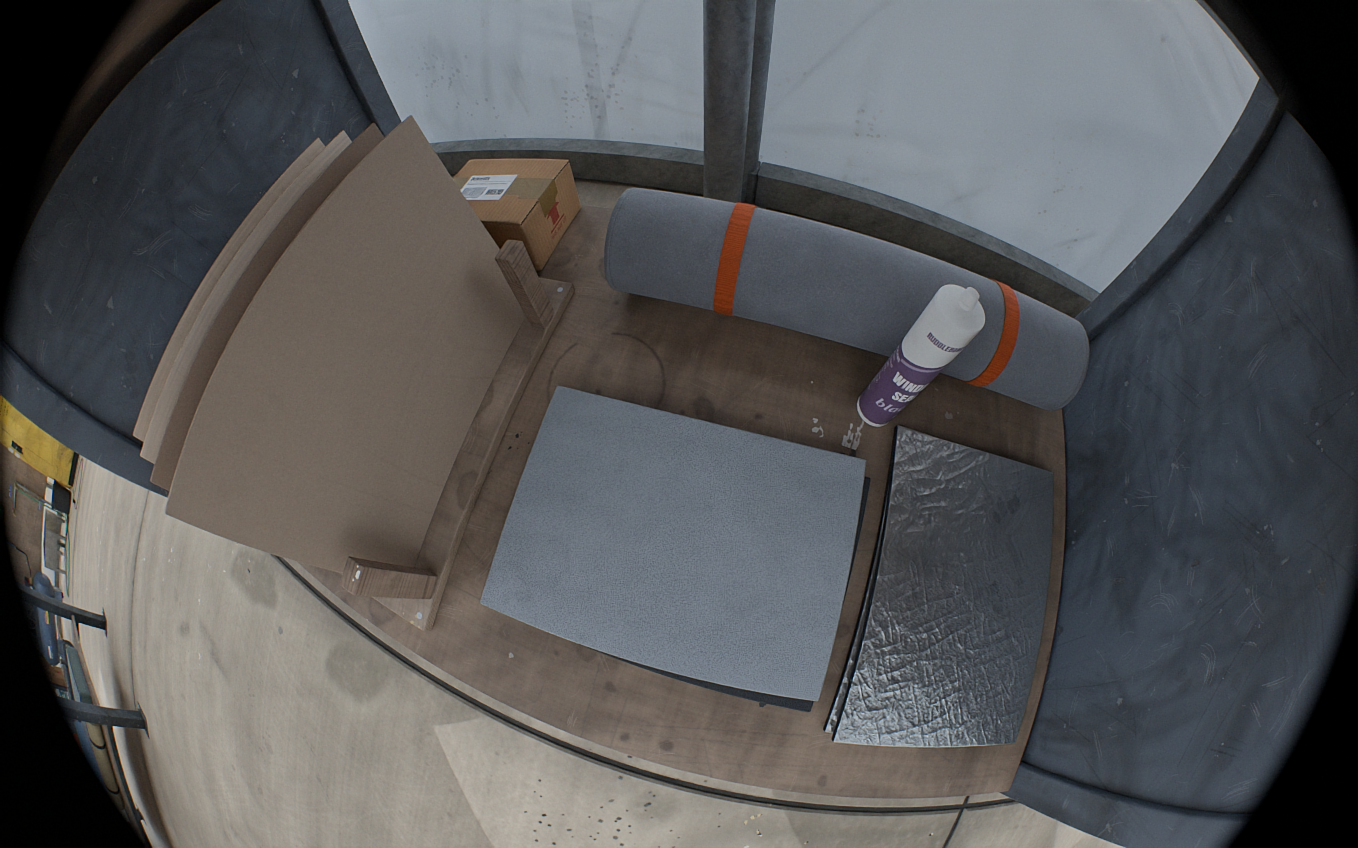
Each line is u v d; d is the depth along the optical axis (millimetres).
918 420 485
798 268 422
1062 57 344
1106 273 676
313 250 235
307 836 323
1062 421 479
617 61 691
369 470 336
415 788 448
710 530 412
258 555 601
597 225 620
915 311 409
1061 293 748
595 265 586
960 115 570
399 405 363
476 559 429
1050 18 293
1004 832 369
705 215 435
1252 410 136
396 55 674
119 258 125
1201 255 204
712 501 424
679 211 438
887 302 413
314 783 404
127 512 587
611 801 471
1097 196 537
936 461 443
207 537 602
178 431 167
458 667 379
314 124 357
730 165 623
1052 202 620
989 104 517
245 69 189
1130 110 329
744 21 386
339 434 298
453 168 1000
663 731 358
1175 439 255
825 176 836
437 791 452
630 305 555
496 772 482
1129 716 186
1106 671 255
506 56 698
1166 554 232
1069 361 377
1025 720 323
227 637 507
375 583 299
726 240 428
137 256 155
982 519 414
